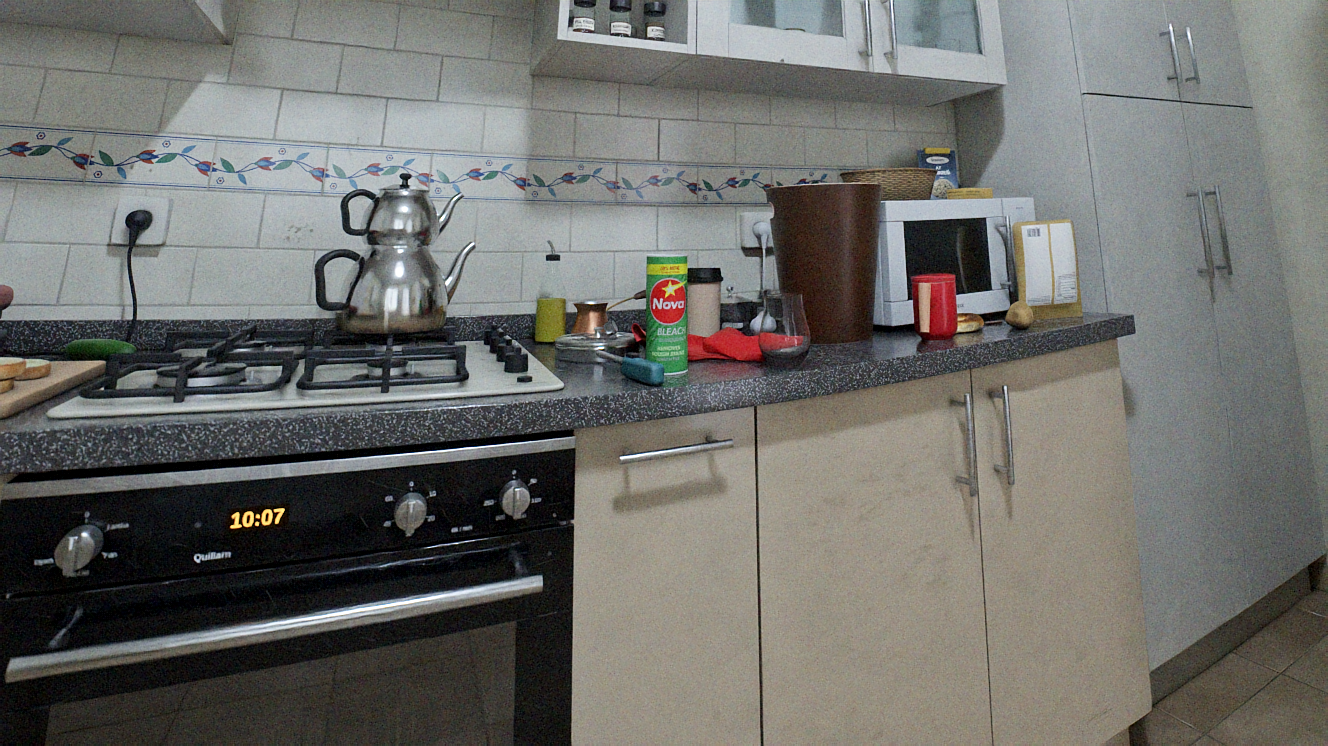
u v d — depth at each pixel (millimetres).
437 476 766
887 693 974
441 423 788
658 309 1052
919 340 1283
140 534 618
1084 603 1194
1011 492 1190
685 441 956
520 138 1514
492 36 1548
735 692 877
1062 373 1327
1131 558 1278
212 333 1004
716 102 1771
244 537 660
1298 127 2017
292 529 682
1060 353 1339
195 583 627
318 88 1342
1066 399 1313
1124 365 1525
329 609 640
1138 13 1936
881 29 1673
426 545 755
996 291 1546
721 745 847
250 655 630
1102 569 1237
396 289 1089
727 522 947
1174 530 1459
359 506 719
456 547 752
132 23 1133
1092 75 1753
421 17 1482
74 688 556
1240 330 1778
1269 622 1610
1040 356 1312
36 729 534
